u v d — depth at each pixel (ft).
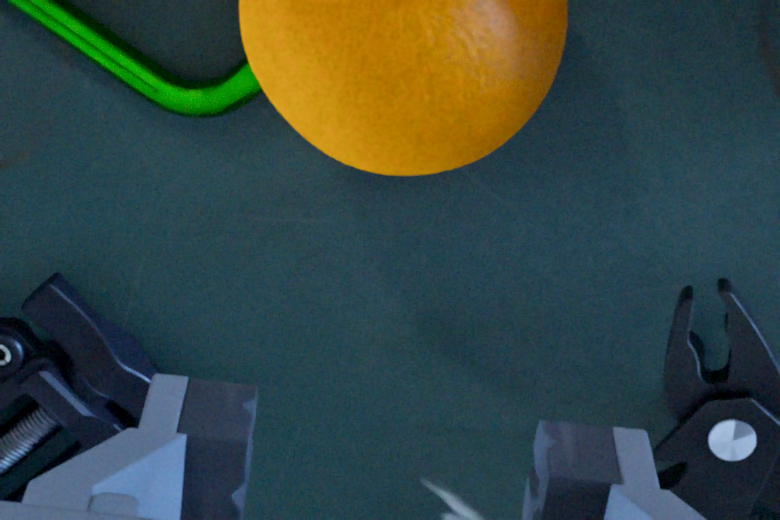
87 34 1.469
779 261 1.500
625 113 1.462
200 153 1.536
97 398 1.588
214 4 1.473
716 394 1.506
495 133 1.275
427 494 1.657
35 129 1.550
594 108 1.464
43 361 1.586
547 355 1.573
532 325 1.562
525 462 1.625
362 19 1.198
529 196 1.508
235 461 0.732
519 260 1.536
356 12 1.199
